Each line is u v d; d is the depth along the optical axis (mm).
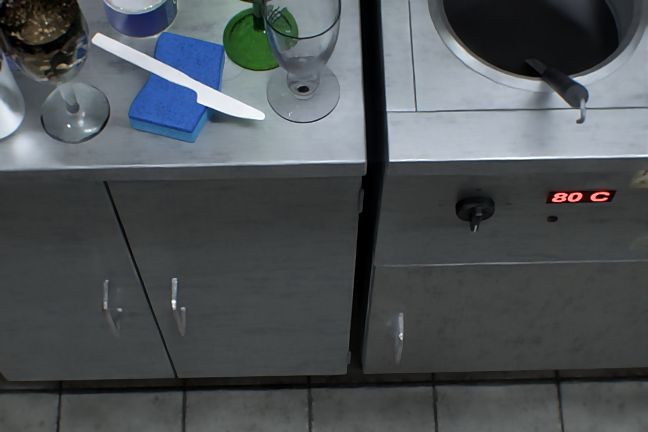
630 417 1867
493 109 1137
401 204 1246
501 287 1473
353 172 1132
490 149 1119
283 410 1873
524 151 1118
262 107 1138
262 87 1148
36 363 1709
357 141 1122
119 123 1131
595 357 1742
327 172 1130
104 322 1556
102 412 1872
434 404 1877
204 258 1367
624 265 1416
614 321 1599
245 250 1348
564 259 1394
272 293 1473
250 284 1444
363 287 1667
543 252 1373
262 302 1501
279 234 1309
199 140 1123
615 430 1859
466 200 1232
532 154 1116
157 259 1366
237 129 1128
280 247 1342
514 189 1219
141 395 1884
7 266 1375
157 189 1200
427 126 1129
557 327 1615
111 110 1137
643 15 1175
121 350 1663
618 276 1448
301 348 1672
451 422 1865
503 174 1187
